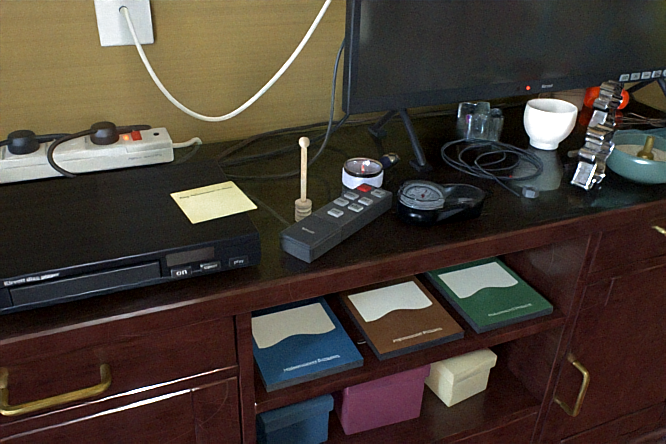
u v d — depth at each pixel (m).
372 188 0.791
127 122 0.957
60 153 0.819
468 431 0.973
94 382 0.643
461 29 0.897
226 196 0.708
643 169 0.850
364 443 0.939
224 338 0.684
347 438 0.946
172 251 0.610
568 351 0.977
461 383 0.995
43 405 0.590
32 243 0.607
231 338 0.688
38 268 0.571
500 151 0.962
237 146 0.938
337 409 0.977
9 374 0.598
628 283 0.952
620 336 1.028
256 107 1.030
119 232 0.631
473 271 1.000
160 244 0.614
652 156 0.885
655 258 0.948
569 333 0.953
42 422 0.641
